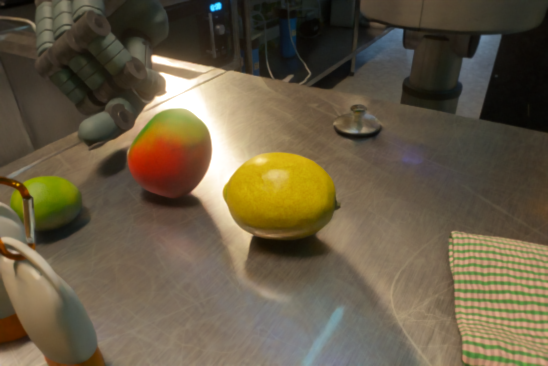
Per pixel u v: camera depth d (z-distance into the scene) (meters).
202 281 0.317
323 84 2.996
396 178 0.427
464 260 0.303
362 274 0.319
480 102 2.660
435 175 0.430
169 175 0.372
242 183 0.321
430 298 0.299
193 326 0.284
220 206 0.396
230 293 0.307
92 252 0.348
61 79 0.454
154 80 0.457
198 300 0.302
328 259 0.333
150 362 0.263
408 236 0.354
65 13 0.430
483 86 2.882
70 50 0.425
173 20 1.520
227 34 2.668
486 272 0.292
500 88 1.459
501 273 0.289
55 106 0.893
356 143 0.491
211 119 0.557
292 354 0.265
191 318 0.290
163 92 0.474
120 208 0.397
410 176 0.430
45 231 0.372
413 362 0.258
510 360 0.234
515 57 1.386
